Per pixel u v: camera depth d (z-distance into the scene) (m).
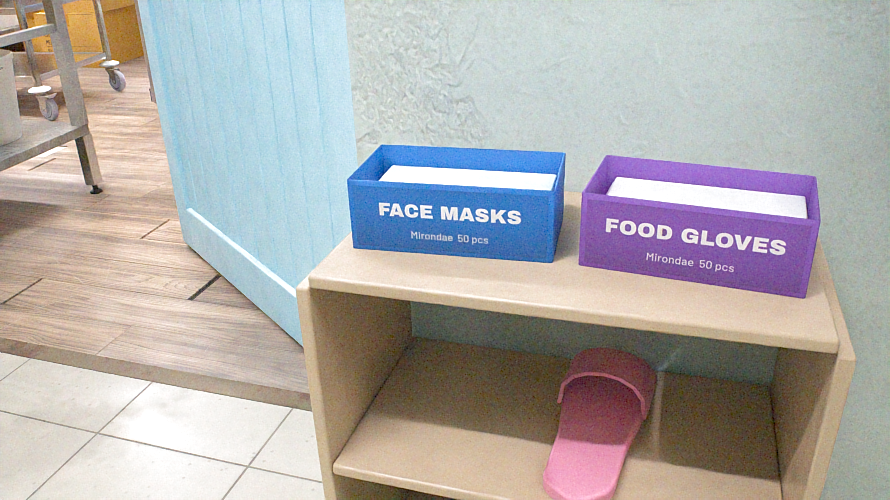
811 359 0.657
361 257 0.706
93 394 1.396
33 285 1.800
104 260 1.912
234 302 1.696
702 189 0.690
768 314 0.592
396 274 0.673
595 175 0.685
